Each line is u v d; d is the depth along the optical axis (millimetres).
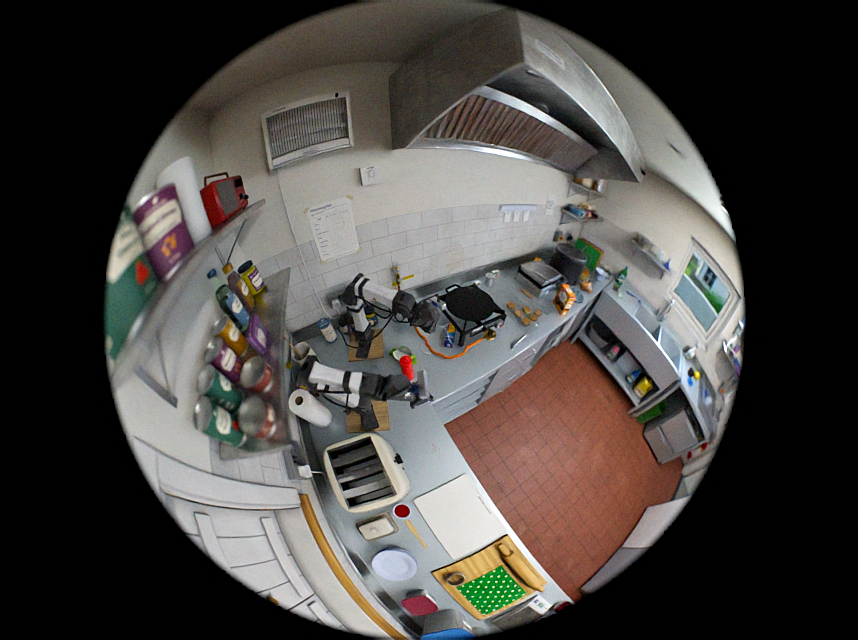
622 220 1291
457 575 286
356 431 771
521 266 1418
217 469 167
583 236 1914
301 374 537
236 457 214
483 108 498
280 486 344
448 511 527
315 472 532
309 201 684
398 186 834
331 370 586
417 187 877
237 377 331
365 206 832
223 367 291
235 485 183
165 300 81
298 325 1067
